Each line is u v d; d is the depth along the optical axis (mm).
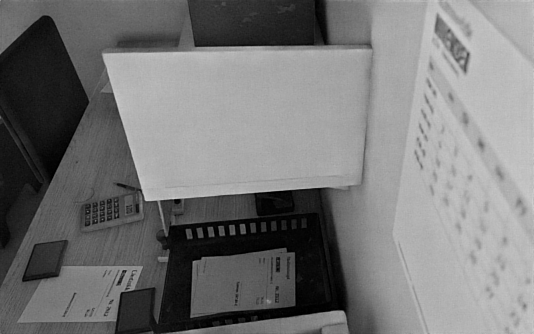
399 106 486
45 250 1124
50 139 1540
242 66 564
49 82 1581
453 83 340
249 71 570
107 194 1303
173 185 650
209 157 634
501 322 290
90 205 1246
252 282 1031
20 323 988
